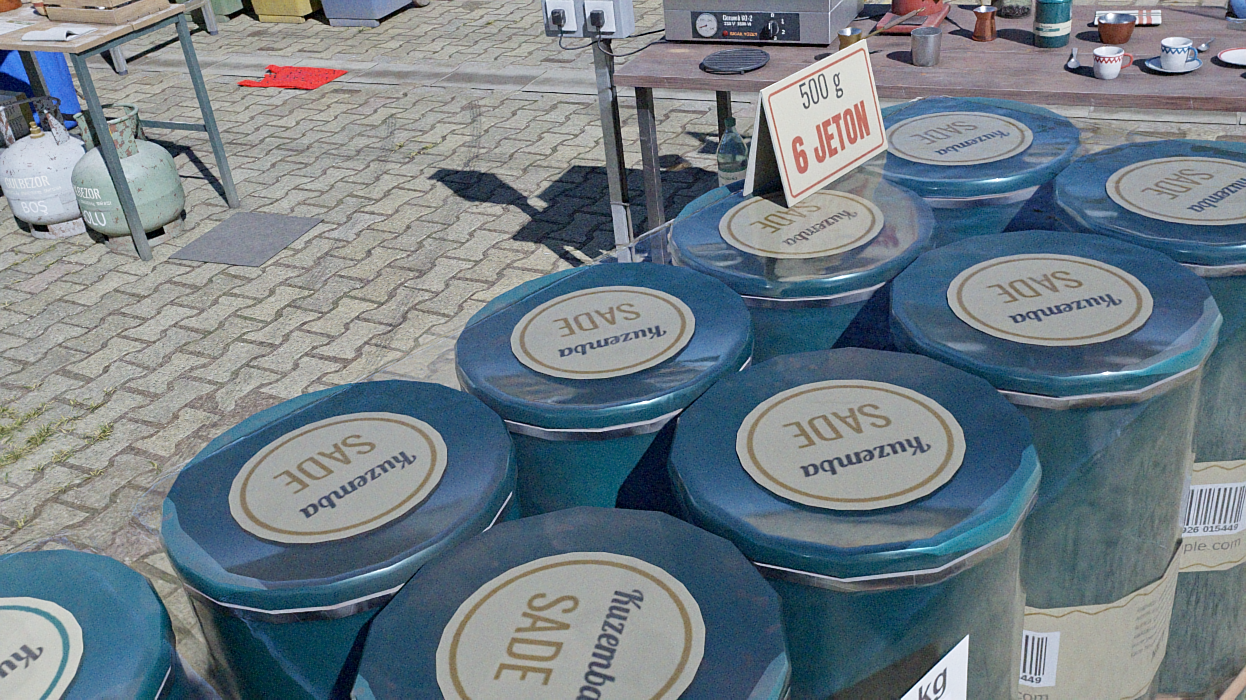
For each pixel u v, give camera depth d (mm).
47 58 5547
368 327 3688
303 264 4142
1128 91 2570
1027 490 394
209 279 4121
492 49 6208
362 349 3573
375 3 6768
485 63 6024
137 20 4136
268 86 6042
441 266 4011
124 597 396
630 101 5285
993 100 702
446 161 4866
